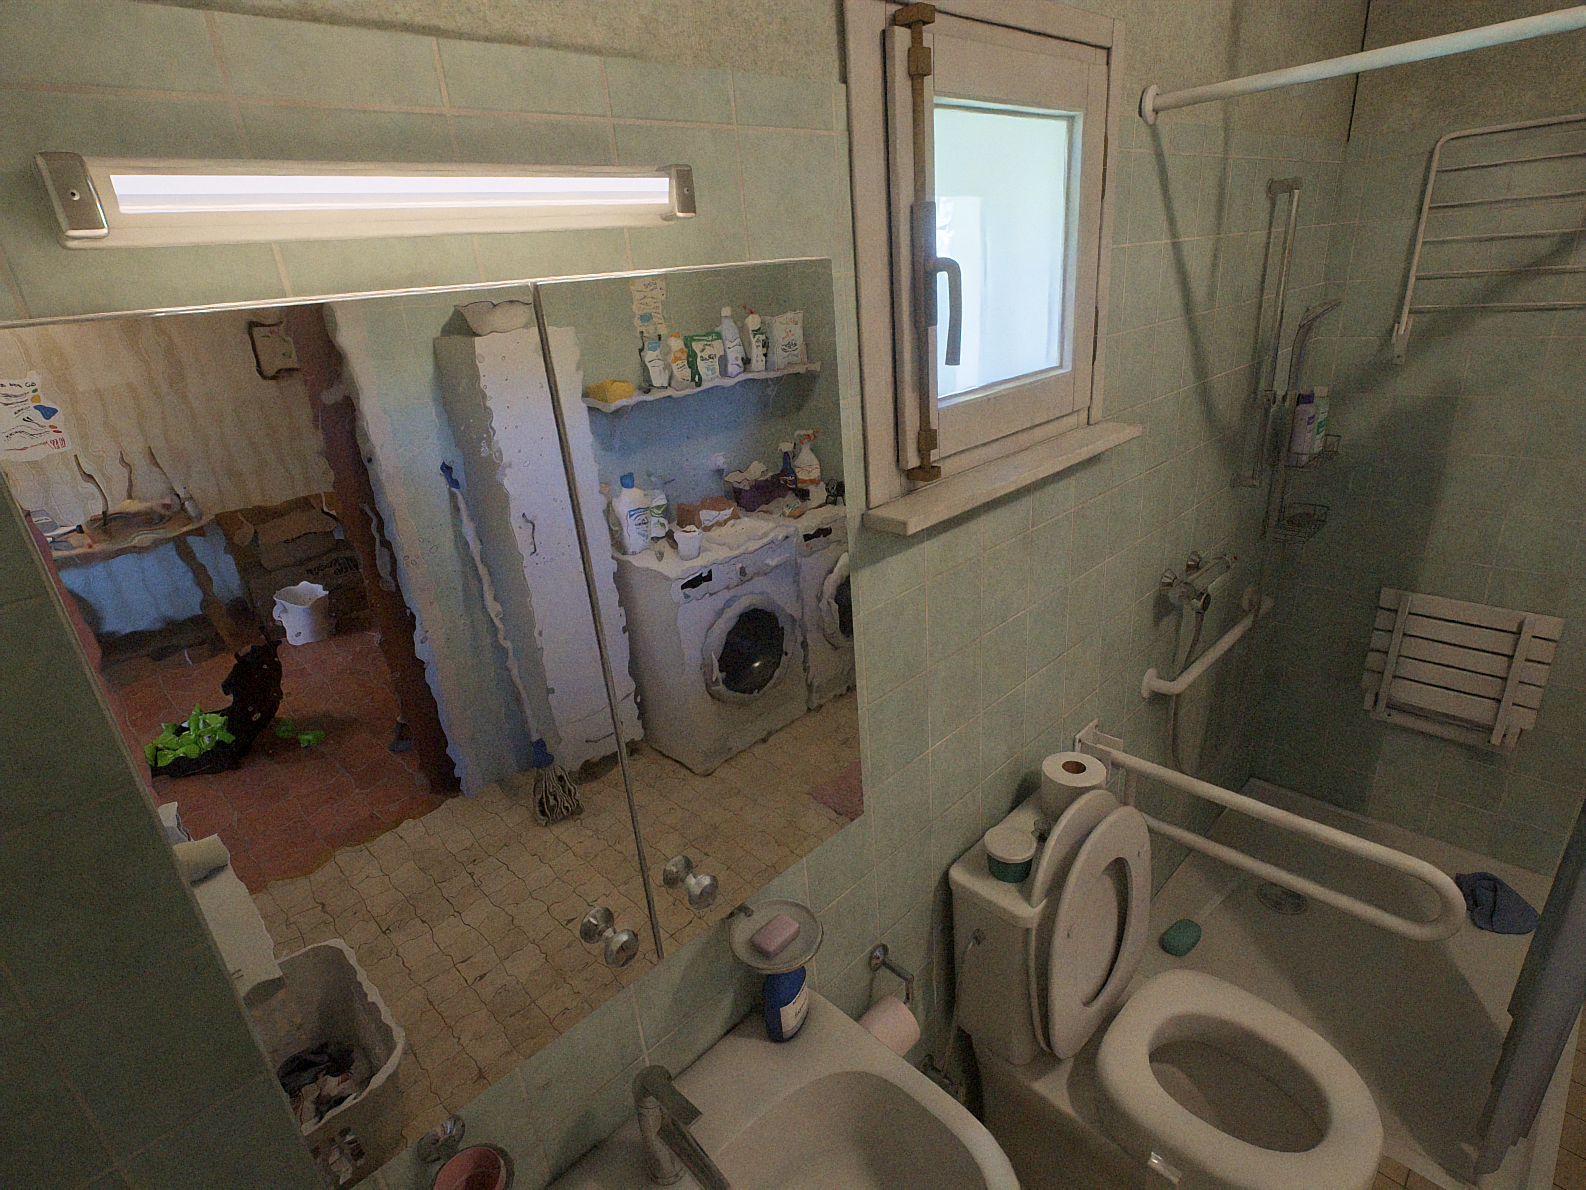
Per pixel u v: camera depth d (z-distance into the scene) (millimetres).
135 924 612
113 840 591
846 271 977
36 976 577
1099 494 1575
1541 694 2171
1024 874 1389
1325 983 2063
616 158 745
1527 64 1869
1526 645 2146
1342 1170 1191
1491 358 2069
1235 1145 1238
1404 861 1371
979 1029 1513
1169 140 1464
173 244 527
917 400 1096
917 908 1431
